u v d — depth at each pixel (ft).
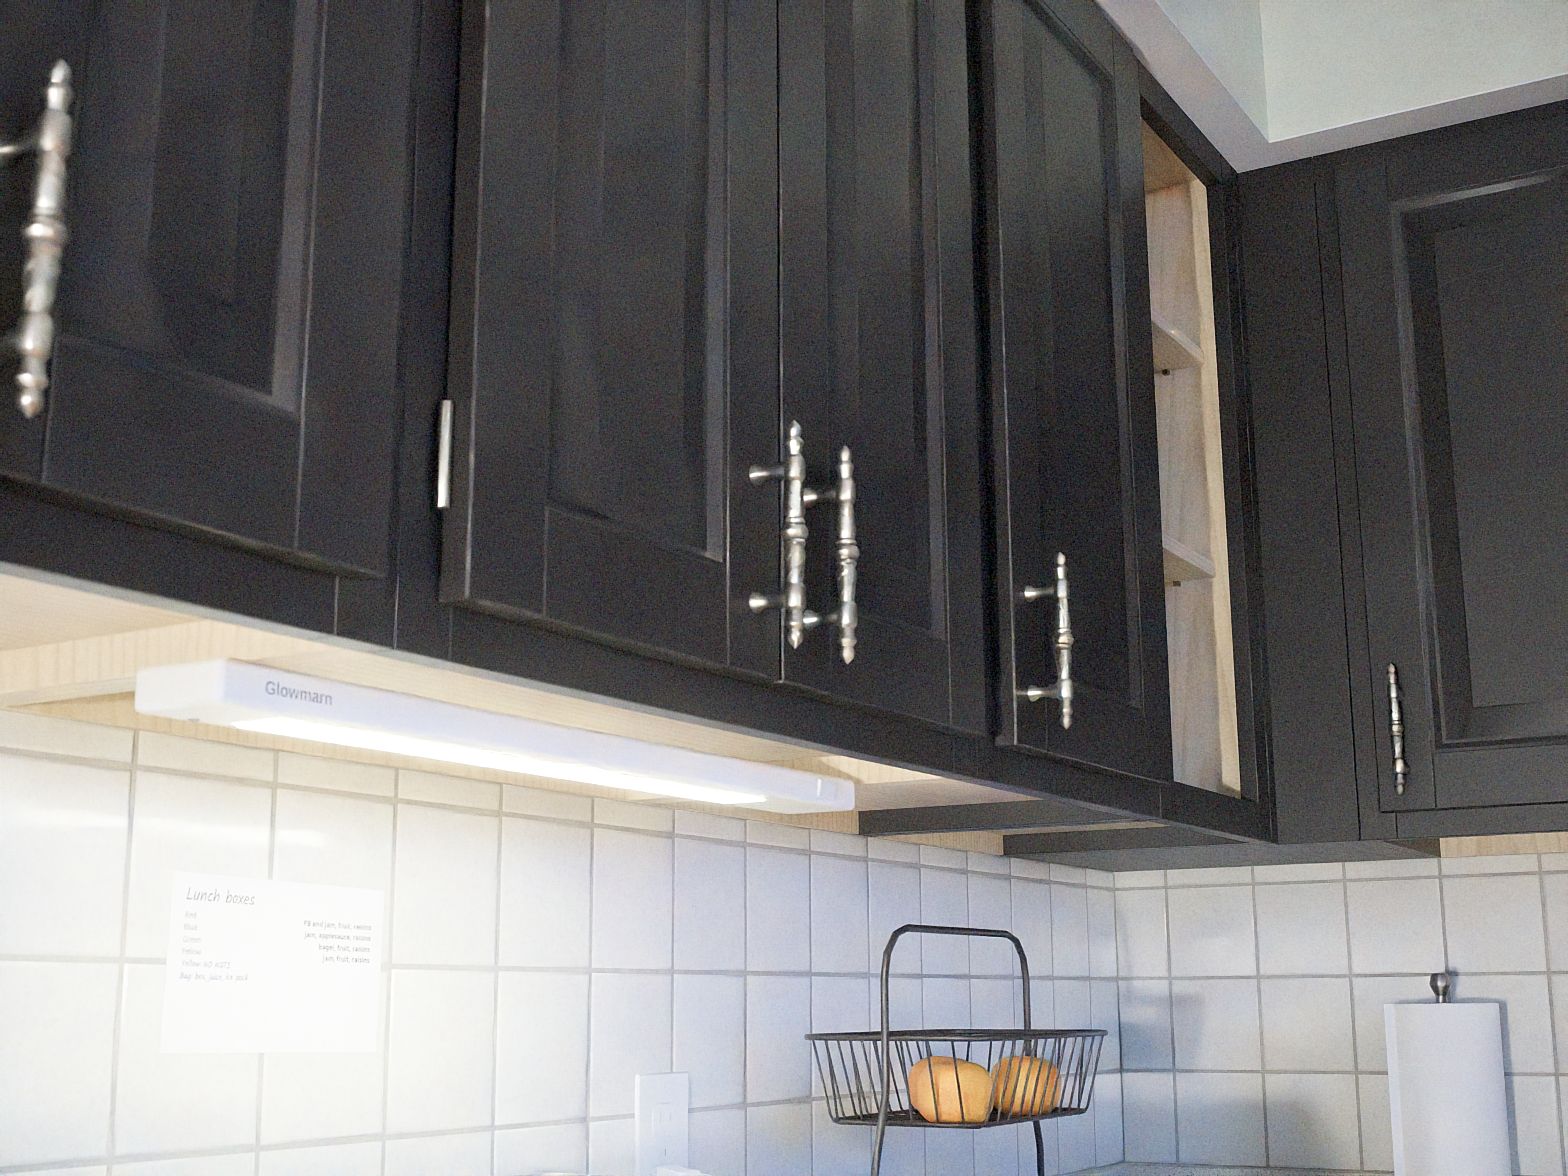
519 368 3.024
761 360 3.688
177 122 2.465
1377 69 6.603
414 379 2.902
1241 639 6.462
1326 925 7.315
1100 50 5.630
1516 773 6.044
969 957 6.575
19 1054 3.299
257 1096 3.759
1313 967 7.312
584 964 4.710
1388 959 7.170
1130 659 5.316
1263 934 7.437
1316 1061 7.240
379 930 4.100
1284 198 6.885
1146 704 5.316
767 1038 5.394
